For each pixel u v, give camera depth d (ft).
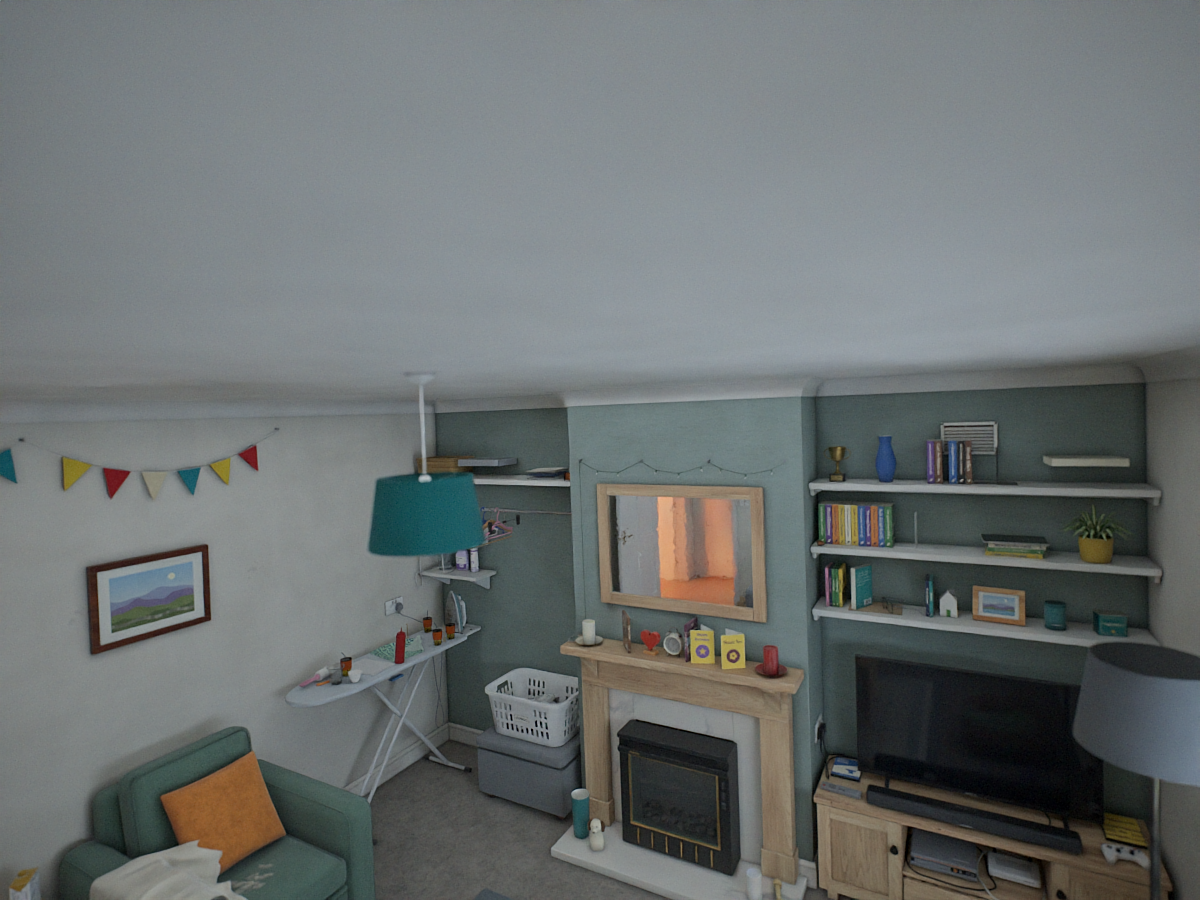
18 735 8.385
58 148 0.976
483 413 14.443
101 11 0.661
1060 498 9.376
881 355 5.831
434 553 5.446
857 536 10.264
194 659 10.318
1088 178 1.280
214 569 10.619
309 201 1.248
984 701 9.351
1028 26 0.748
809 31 0.742
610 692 11.718
